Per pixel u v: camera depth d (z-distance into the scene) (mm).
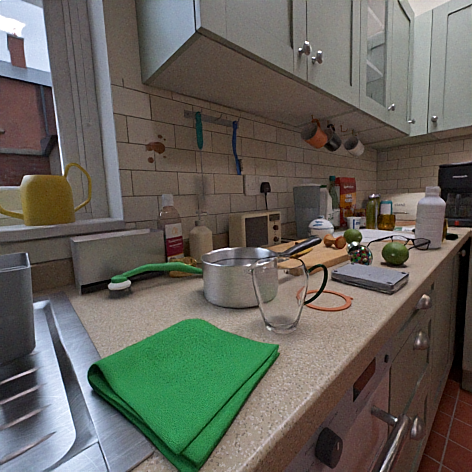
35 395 263
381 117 1212
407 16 1408
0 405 251
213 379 254
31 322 288
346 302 439
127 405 225
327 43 849
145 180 754
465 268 1543
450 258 805
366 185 1924
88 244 536
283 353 309
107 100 712
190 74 689
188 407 221
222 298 442
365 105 1074
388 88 1254
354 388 400
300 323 379
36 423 229
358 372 314
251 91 817
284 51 685
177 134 817
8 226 630
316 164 1415
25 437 215
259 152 1087
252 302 437
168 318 414
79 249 526
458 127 1424
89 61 770
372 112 1132
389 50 1233
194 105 856
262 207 1121
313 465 322
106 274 562
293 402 235
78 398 248
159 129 775
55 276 598
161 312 437
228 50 585
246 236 869
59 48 731
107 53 671
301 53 730
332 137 1115
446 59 1436
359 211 1361
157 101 765
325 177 1490
